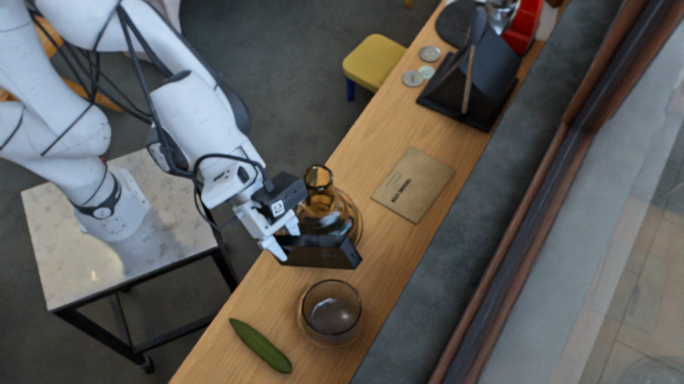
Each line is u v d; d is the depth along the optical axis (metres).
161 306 1.876
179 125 0.683
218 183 0.679
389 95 1.241
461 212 0.900
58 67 2.376
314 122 2.213
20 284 1.924
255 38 2.427
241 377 0.965
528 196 0.864
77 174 1.045
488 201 0.908
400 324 0.818
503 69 1.147
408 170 1.145
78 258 1.228
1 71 0.835
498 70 1.139
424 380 0.780
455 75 1.112
